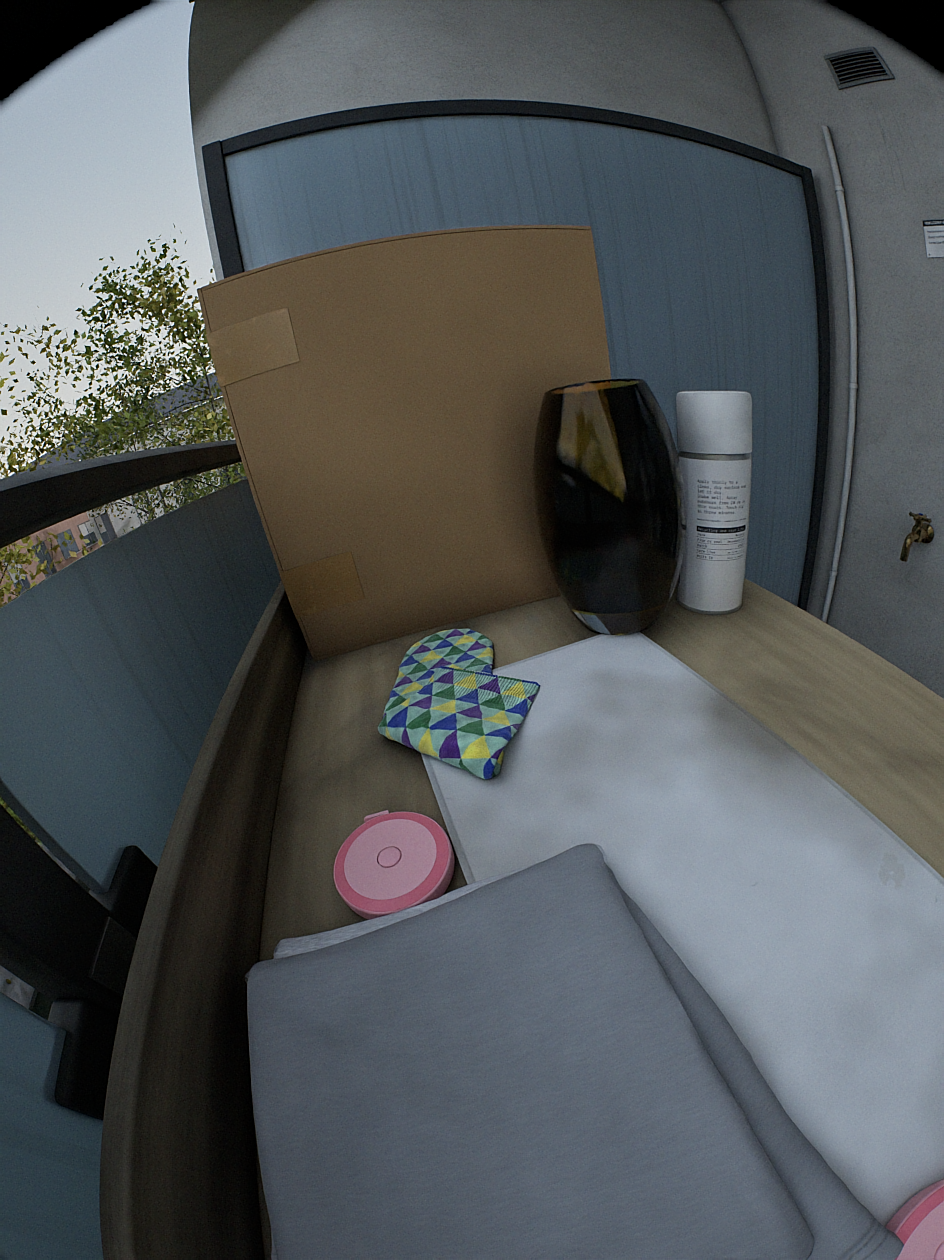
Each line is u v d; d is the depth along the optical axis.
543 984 0.140
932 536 0.822
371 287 0.269
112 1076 0.077
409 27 0.331
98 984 0.118
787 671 0.296
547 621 0.417
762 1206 0.058
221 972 0.147
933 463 0.747
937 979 0.106
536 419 0.360
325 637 0.420
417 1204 0.082
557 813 0.229
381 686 0.370
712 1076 0.093
